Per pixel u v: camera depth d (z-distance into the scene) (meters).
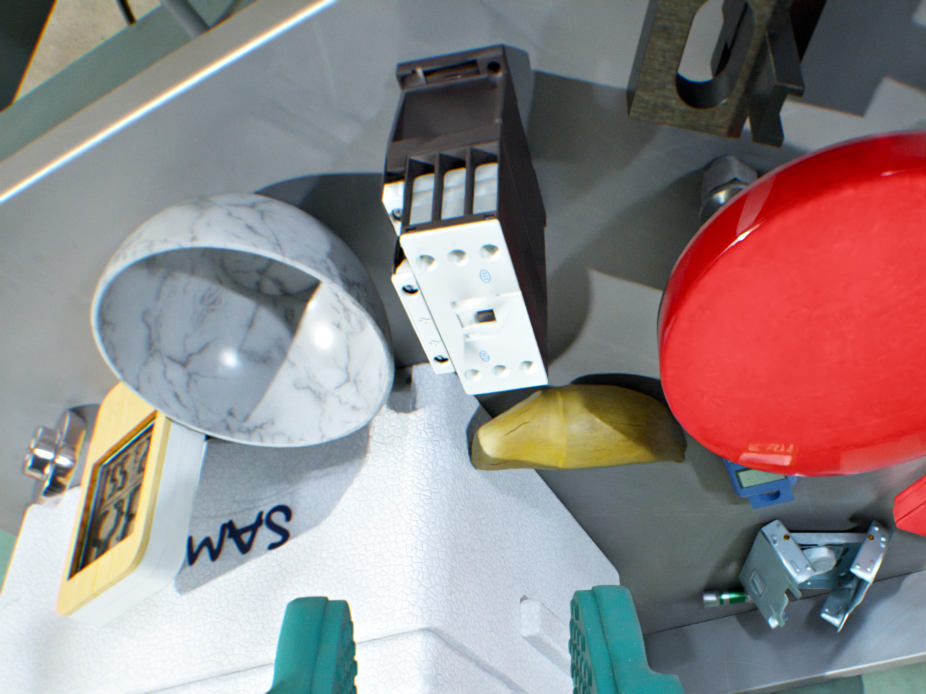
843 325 0.366
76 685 0.497
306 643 0.143
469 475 0.493
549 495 0.608
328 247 0.365
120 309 0.388
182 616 0.486
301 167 0.386
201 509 0.517
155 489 0.422
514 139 0.349
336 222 0.414
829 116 0.379
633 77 0.321
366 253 0.431
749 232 0.339
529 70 0.354
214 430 0.438
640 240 0.434
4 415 0.517
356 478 0.477
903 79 0.365
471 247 0.310
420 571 0.437
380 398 0.424
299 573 0.464
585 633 0.152
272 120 0.365
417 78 0.348
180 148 0.373
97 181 0.384
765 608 0.712
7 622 0.548
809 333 0.370
